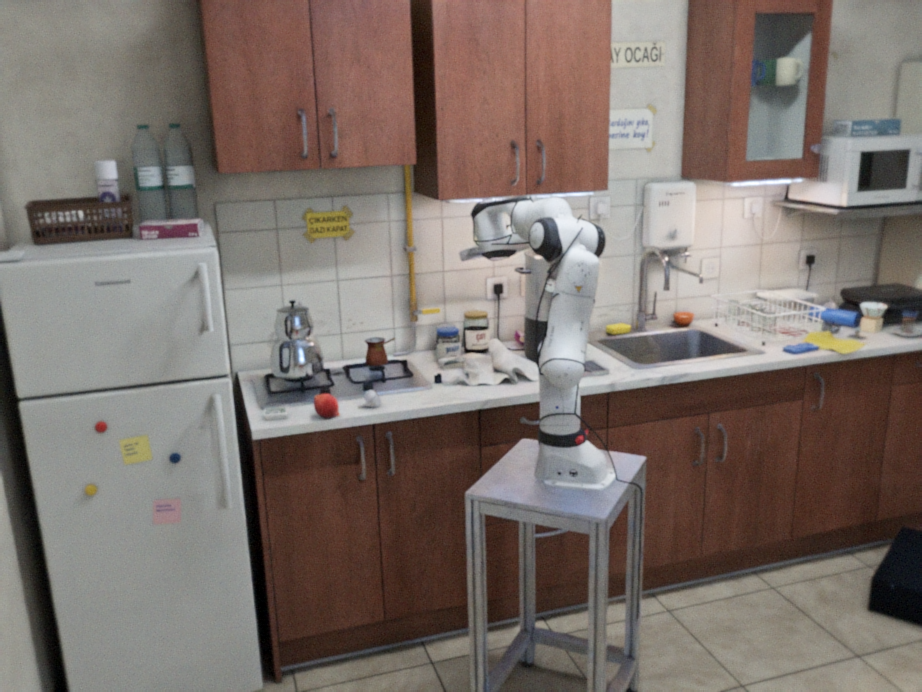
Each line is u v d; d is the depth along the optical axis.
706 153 3.276
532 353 3.099
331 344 3.191
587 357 3.172
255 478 2.669
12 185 2.747
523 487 2.360
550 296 3.007
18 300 2.235
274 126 2.637
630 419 2.991
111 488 2.431
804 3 3.080
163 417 2.425
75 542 2.438
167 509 2.495
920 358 3.326
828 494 3.359
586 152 2.970
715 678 2.800
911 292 3.518
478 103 2.811
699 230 3.545
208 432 2.475
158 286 2.332
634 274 3.505
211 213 2.952
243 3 2.524
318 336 3.168
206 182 2.922
